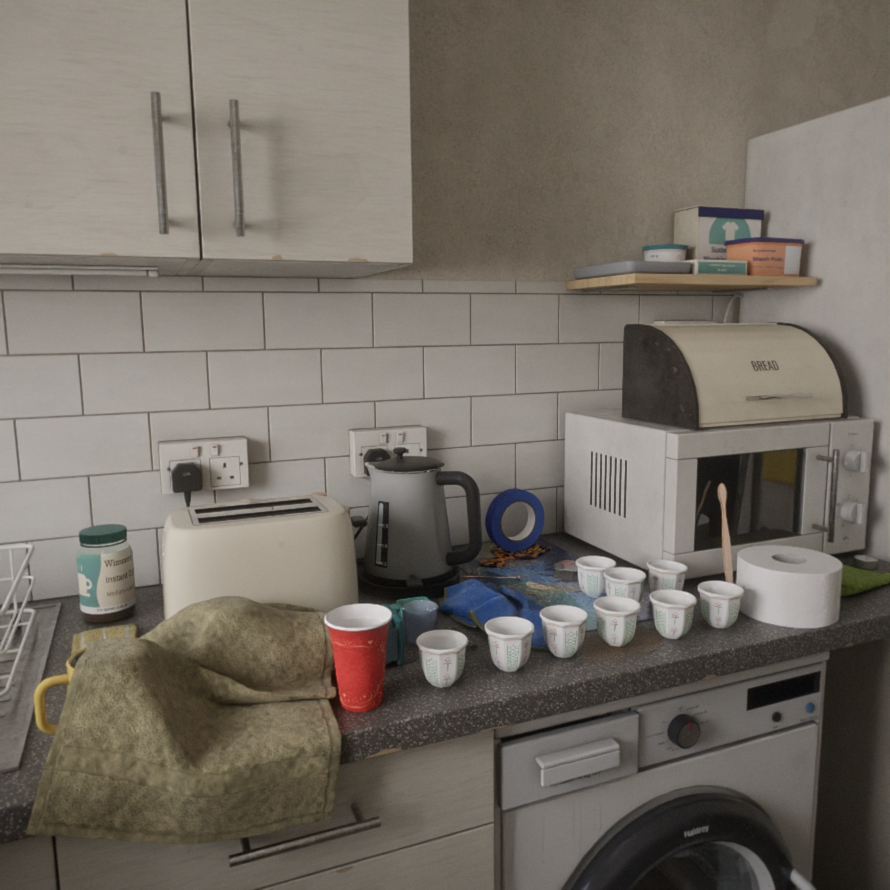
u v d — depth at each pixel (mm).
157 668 826
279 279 1347
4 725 863
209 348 1317
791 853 1228
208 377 1325
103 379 1260
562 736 1005
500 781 981
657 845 1052
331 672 952
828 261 1523
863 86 1812
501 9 1443
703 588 1145
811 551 1214
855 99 1808
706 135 1660
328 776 834
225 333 1324
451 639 975
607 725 1031
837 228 1499
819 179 1530
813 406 1382
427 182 1433
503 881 1016
